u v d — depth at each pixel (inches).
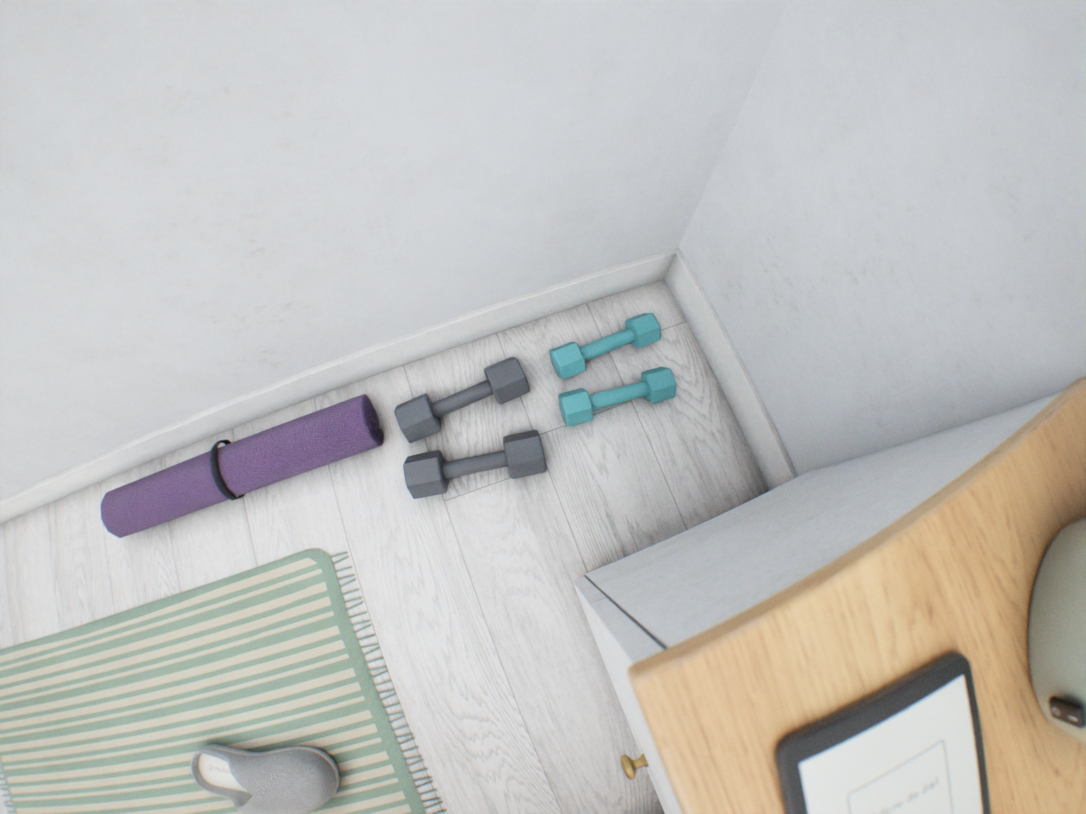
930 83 10.86
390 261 22.62
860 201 15.92
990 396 12.81
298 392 30.67
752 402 29.23
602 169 21.82
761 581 9.17
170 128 11.28
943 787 5.18
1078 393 8.04
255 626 26.69
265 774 21.06
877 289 16.76
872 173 14.78
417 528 29.53
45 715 22.70
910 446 15.49
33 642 24.69
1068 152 7.70
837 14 12.76
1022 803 5.06
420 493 28.57
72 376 18.73
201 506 27.65
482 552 29.11
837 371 20.91
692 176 24.76
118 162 11.24
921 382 15.90
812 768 5.52
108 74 8.75
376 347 29.67
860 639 6.49
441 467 28.77
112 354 19.01
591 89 16.78
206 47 9.69
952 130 10.90
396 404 32.30
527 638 27.35
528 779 24.27
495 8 12.26
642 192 24.77
